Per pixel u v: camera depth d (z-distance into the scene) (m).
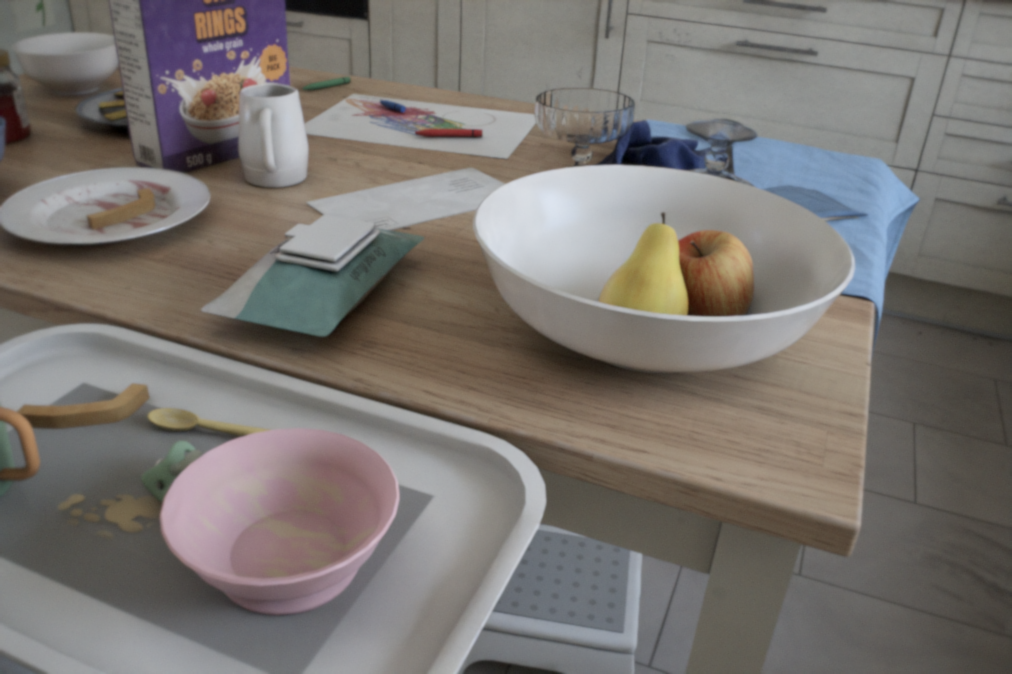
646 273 0.631
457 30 2.431
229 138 1.012
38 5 2.814
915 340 2.272
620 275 0.641
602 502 0.642
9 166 0.978
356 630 0.458
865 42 2.049
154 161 0.964
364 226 0.726
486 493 0.561
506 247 0.709
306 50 2.655
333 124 1.169
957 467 1.798
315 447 0.525
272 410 0.628
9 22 2.729
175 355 0.657
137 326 0.684
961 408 1.996
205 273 0.764
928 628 1.410
